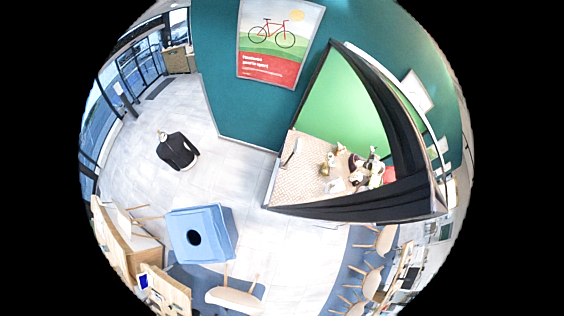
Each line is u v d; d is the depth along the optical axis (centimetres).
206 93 103.7
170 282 35.8
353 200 9.9
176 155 117.2
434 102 28.3
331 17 28.4
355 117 79.0
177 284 40.8
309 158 103.9
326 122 94.5
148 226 96.3
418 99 40.4
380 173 60.0
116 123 113.2
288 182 91.3
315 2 21.4
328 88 66.8
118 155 112.2
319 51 52.6
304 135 113.6
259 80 82.4
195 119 193.3
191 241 81.0
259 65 70.5
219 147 180.4
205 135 184.0
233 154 180.3
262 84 87.1
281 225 150.3
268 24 40.9
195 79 247.2
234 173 168.6
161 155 97.9
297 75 72.1
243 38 51.1
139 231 71.7
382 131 78.0
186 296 32.1
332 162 107.1
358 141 100.5
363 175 108.7
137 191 111.1
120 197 86.0
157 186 129.6
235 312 64.8
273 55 61.7
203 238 63.1
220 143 183.5
